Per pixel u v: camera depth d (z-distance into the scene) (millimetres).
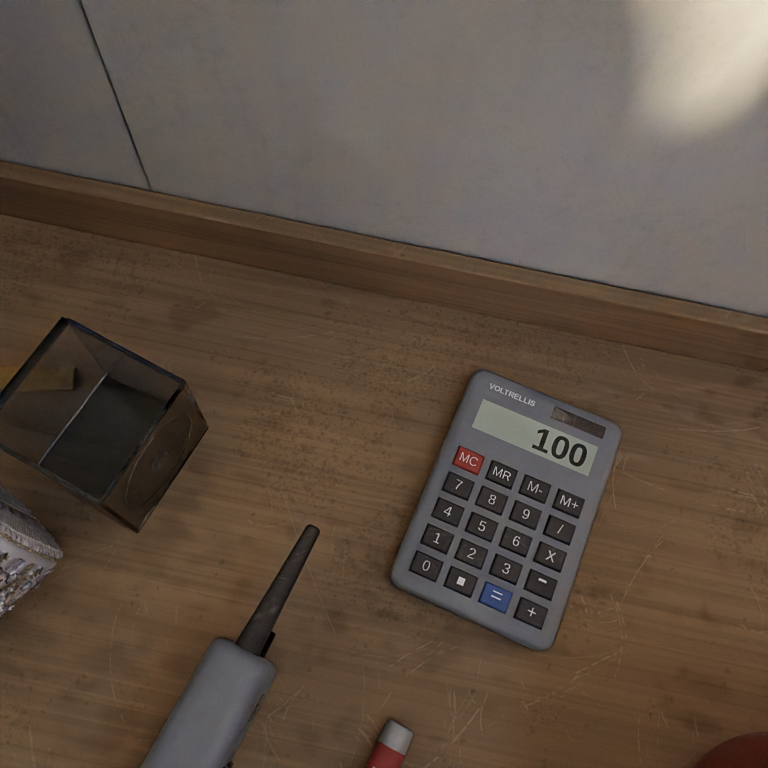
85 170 452
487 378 454
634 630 421
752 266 408
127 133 411
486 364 480
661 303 447
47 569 390
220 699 341
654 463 461
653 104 319
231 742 340
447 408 466
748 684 414
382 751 376
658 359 489
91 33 348
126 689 393
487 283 456
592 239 415
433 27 305
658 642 419
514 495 430
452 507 424
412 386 470
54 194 461
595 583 430
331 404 462
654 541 442
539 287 448
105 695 391
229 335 476
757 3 267
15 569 354
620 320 464
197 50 343
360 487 443
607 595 428
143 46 347
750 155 334
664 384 482
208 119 386
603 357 487
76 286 483
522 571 416
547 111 335
